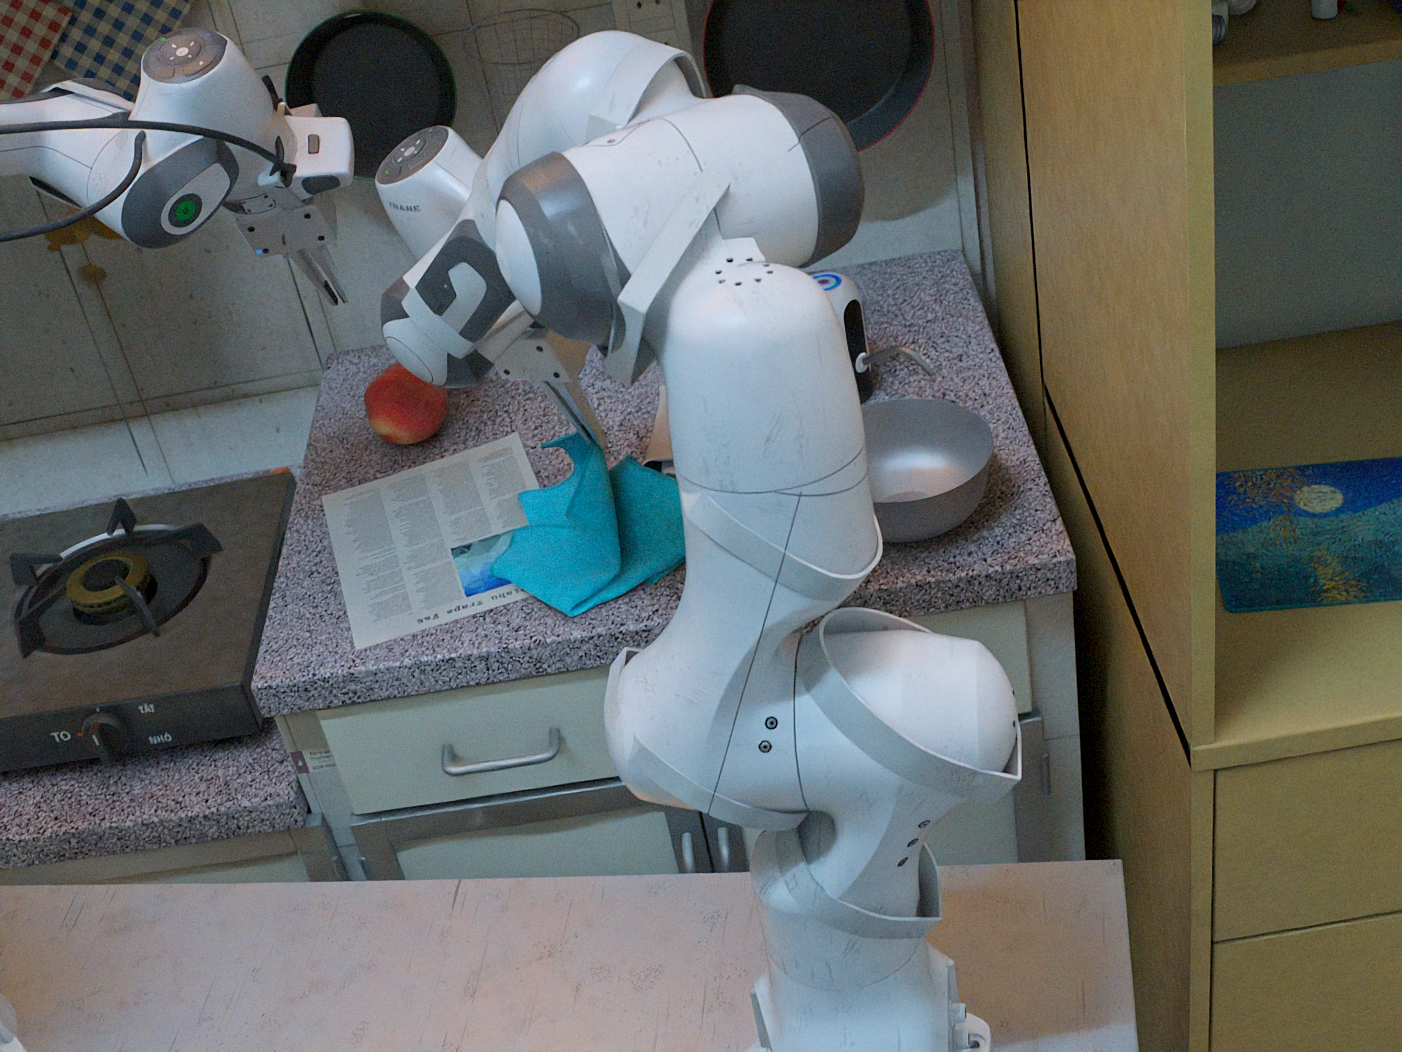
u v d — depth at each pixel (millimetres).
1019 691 1722
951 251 2122
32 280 2095
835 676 1079
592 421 1670
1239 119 1737
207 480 2256
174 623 1858
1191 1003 1601
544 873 1838
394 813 1783
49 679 1813
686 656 1089
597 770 1753
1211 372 1225
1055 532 1657
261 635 1848
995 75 1873
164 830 1762
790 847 1180
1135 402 1427
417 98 1974
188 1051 1438
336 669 1663
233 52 1464
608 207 997
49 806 1793
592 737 1729
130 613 1921
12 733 1780
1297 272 1836
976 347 1939
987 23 1866
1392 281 1847
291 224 1634
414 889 1549
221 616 1854
